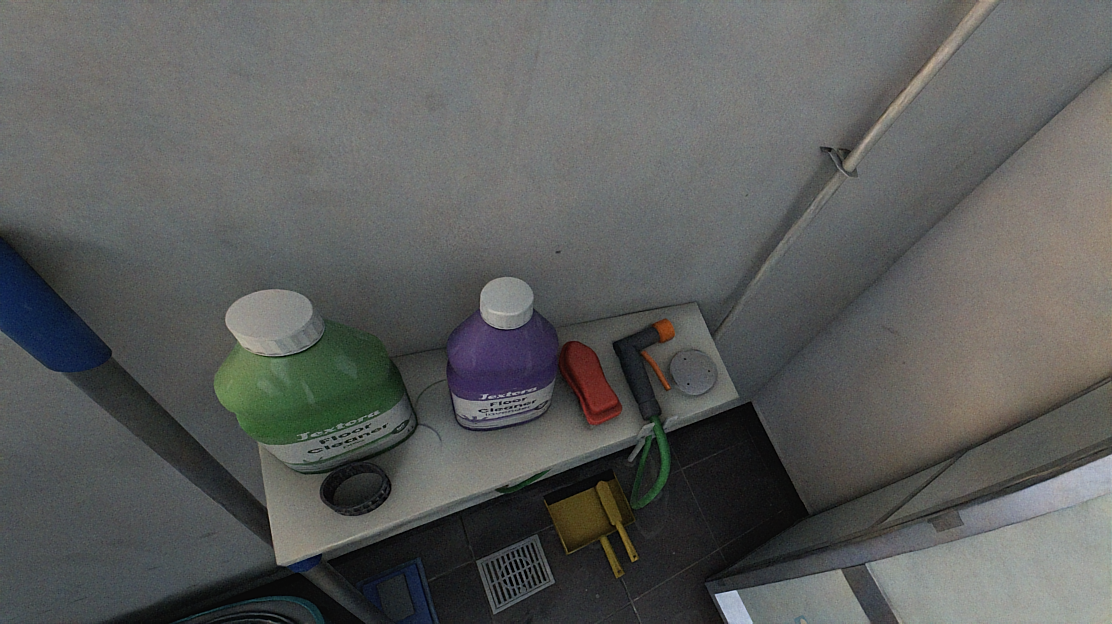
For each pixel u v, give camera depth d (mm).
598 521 1190
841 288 1098
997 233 964
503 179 331
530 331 353
